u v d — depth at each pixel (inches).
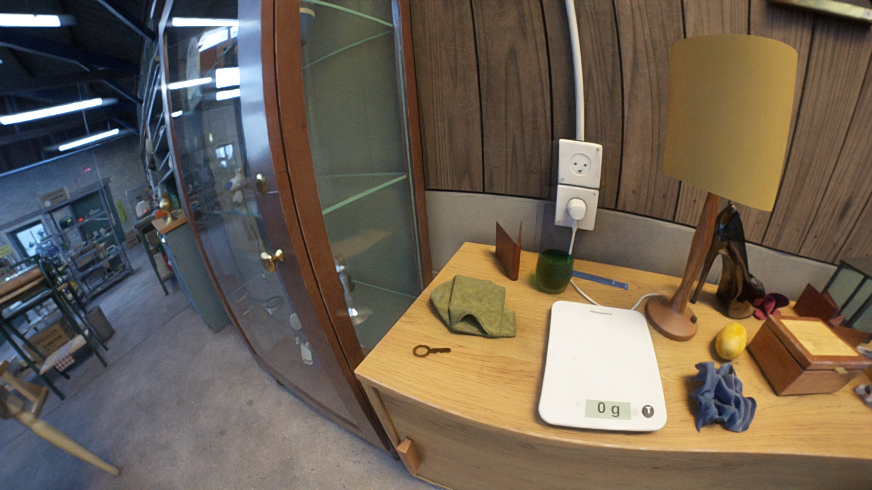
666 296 13.85
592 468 9.14
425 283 28.26
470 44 16.53
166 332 54.45
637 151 14.76
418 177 23.46
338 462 30.78
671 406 7.58
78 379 26.48
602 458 8.40
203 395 37.77
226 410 35.99
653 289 15.72
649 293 15.42
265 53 8.14
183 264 46.65
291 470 28.09
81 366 30.79
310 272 14.35
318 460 30.64
